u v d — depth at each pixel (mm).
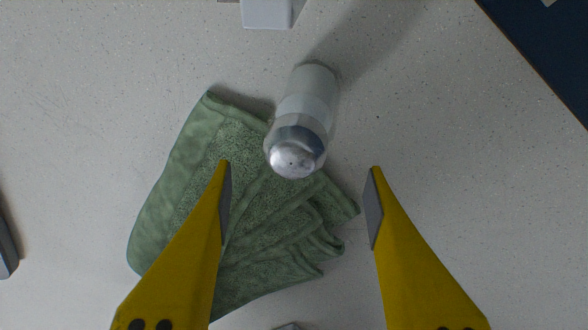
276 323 424
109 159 323
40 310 497
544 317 348
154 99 281
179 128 293
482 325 113
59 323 509
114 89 282
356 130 269
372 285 361
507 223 294
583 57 486
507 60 225
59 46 269
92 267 420
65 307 482
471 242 311
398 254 133
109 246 393
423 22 221
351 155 281
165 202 306
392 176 286
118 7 245
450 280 125
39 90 294
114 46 262
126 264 406
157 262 125
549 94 233
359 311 387
